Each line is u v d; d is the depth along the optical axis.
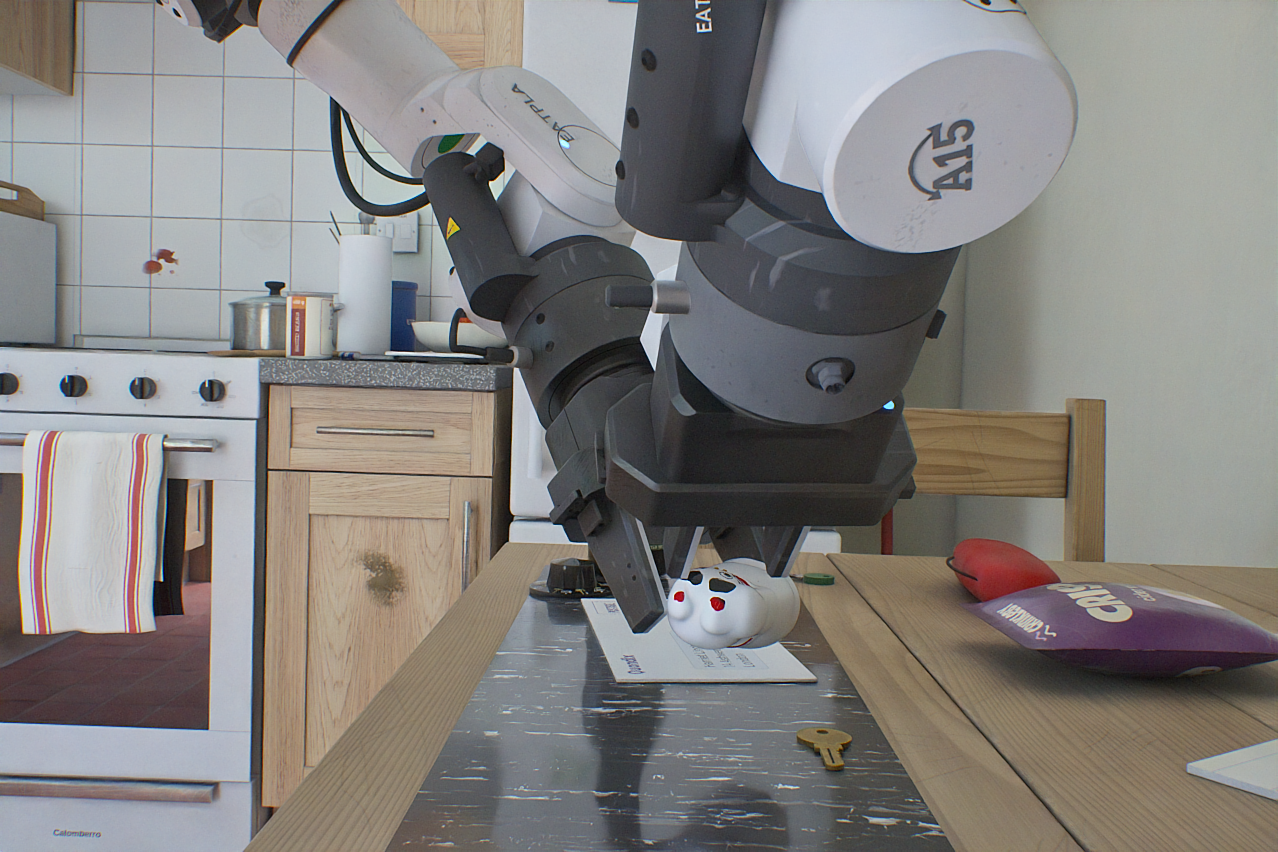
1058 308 1.974
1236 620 0.680
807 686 0.656
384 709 0.591
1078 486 1.196
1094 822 0.470
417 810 0.459
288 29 0.698
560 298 0.626
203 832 2.059
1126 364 1.678
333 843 0.427
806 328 0.372
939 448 1.213
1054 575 0.853
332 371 1.995
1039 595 0.726
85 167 2.601
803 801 0.481
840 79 0.296
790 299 0.366
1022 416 1.210
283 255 2.602
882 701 0.633
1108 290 1.755
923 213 0.316
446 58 0.705
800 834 0.447
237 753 2.041
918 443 1.213
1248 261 1.338
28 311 2.458
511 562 1.031
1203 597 0.968
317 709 2.070
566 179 0.650
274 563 2.052
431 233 2.594
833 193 0.306
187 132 2.594
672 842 0.436
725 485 0.454
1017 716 0.613
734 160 0.375
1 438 1.963
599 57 1.964
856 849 0.434
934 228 0.320
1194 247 1.475
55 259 2.560
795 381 0.389
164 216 2.603
